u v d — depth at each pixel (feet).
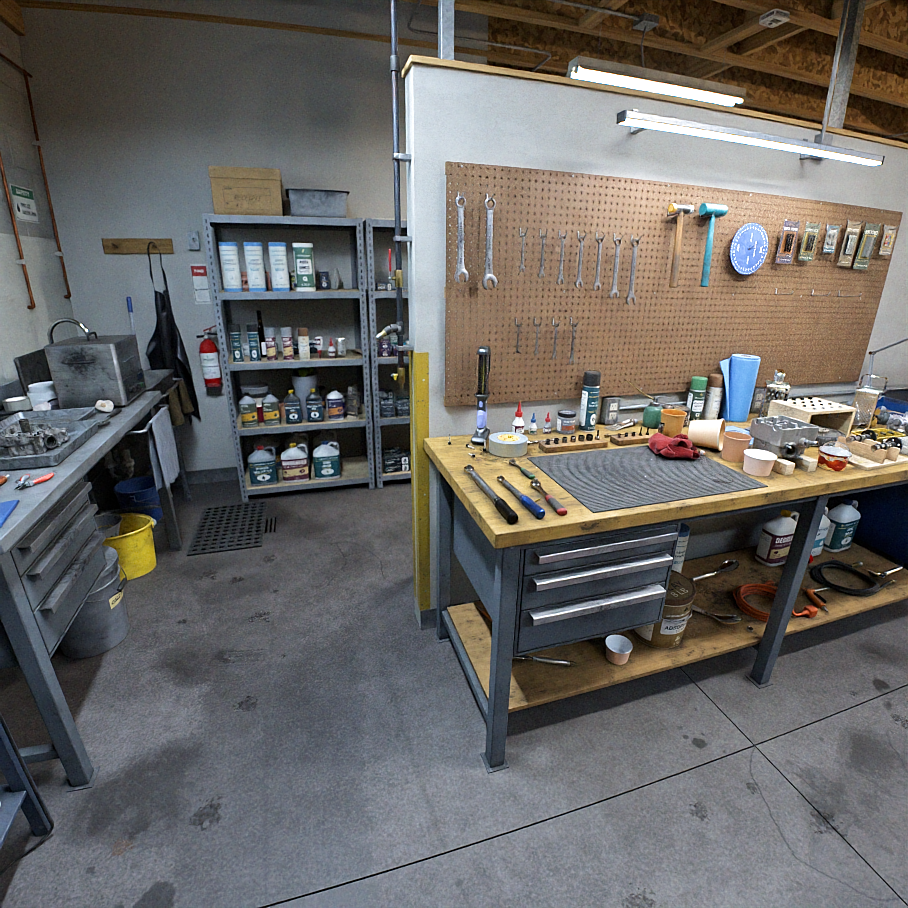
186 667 6.297
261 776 4.933
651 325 6.461
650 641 5.988
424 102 4.854
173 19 8.732
